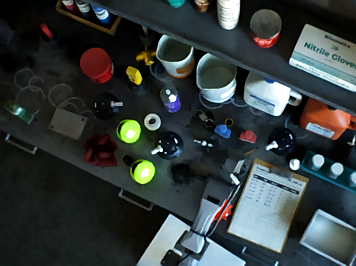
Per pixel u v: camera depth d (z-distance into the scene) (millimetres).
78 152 2441
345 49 1743
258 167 2370
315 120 2198
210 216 1816
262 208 2334
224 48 1840
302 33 1764
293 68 1810
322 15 1820
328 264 2273
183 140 2421
